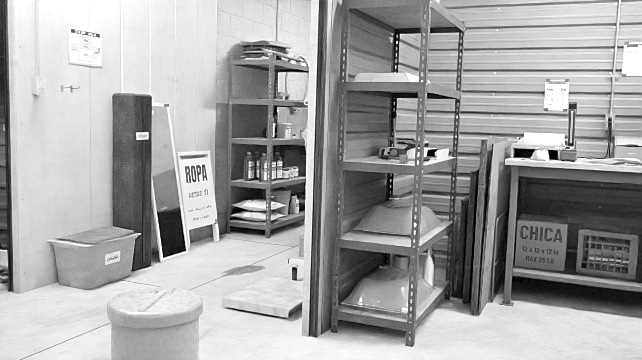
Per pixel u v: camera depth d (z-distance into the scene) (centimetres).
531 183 435.4
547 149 370.9
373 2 294.3
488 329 329.8
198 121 522.6
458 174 456.8
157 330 219.2
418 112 289.7
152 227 476.2
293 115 690.6
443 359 286.1
